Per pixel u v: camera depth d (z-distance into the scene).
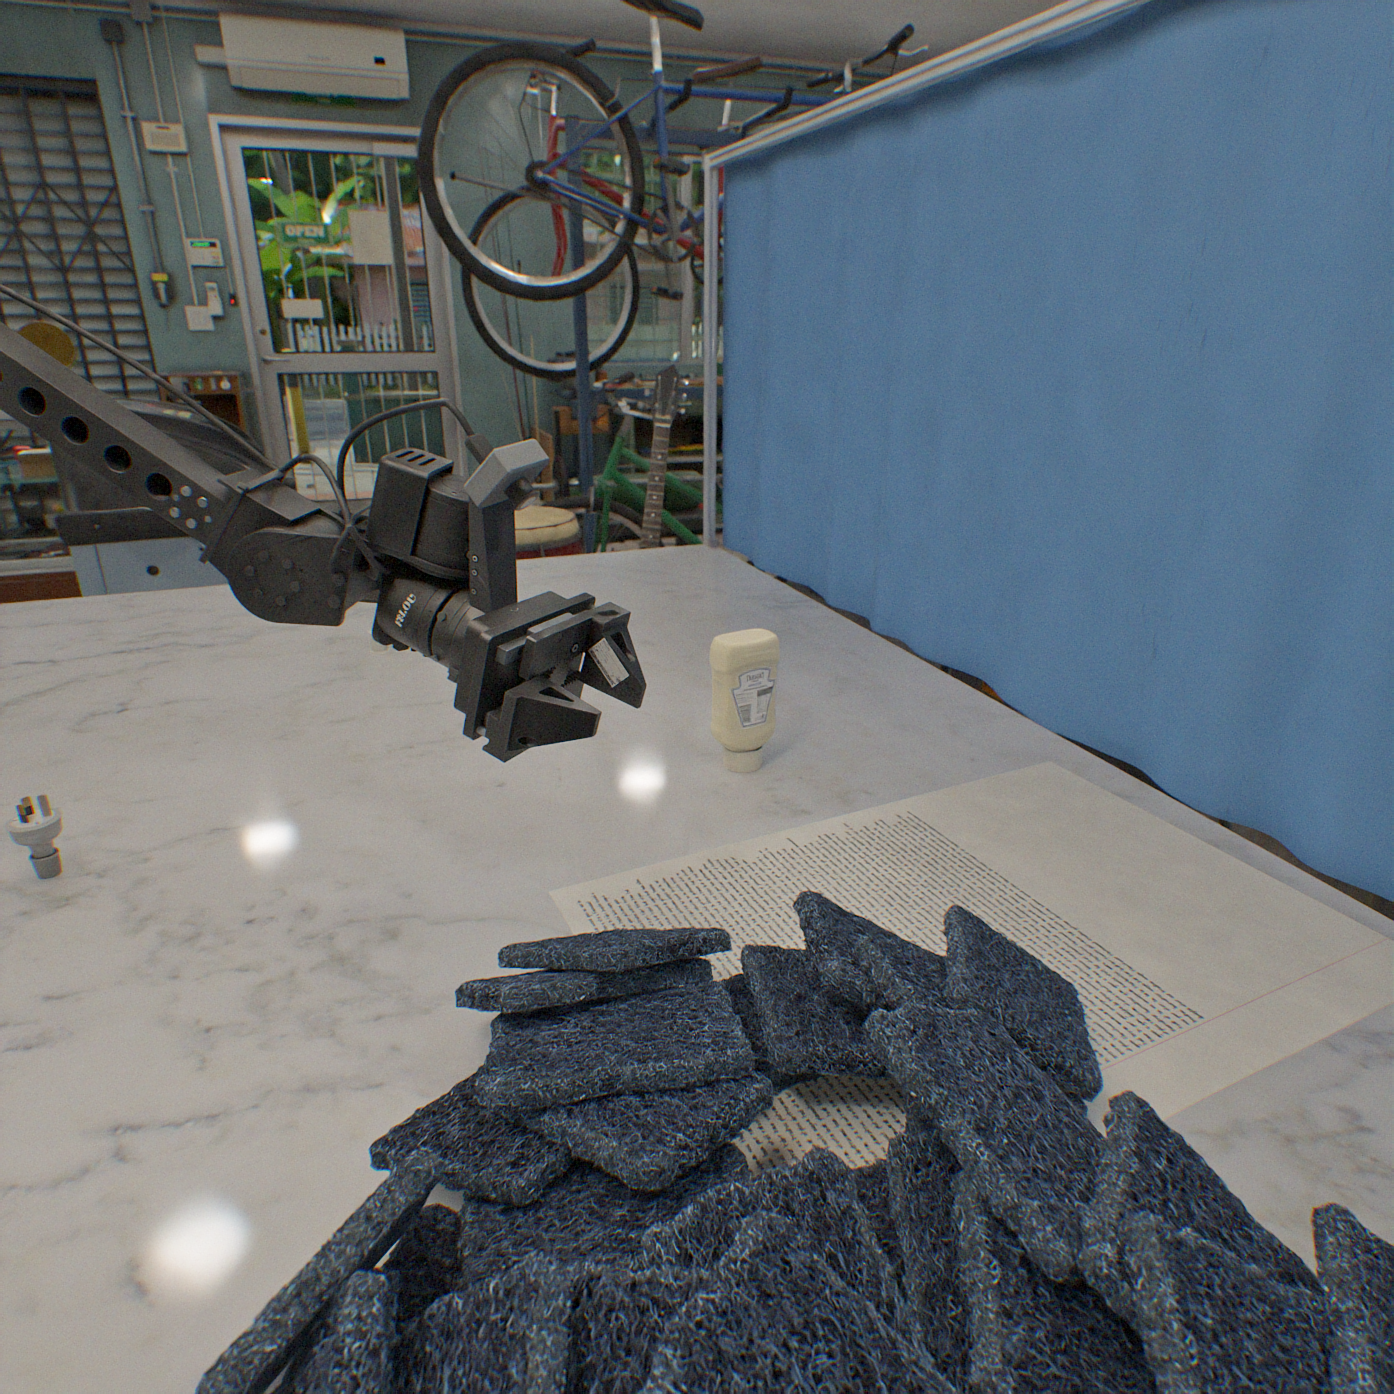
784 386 1.596
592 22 4.647
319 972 0.670
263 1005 0.638
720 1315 0.328
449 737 1.051
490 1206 0.450
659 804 0.906
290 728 1.074
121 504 1.862
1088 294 0.952
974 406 1.140
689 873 0.791
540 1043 0.507
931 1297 0.408
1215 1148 0.529
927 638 1.293
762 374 1.670
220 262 4.716
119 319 4.856
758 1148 0.528
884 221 1.275
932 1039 0.475
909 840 0.843
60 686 1.196
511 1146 0.477
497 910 0.742
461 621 0.553
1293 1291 0.370
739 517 1.876
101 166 4.611
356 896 0.759
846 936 0.586
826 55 5.210
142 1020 0.624
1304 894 0.764
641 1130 0.444
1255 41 0.756
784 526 1.680
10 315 4.691
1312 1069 0.585
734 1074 0.483
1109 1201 0.374
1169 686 0.924
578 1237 0.420
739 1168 0.454
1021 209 1.031
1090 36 0.916
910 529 1.316
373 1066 0.586
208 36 4.405
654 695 1.171
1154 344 0.879
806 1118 0.548
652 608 1.529
